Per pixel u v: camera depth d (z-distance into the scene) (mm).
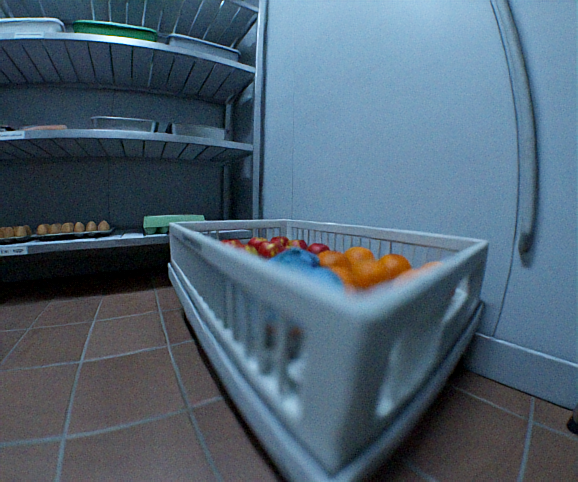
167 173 1099
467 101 326
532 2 157
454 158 372
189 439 243
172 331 533
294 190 824
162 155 987
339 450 94
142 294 756
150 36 650
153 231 784
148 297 734
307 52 684
